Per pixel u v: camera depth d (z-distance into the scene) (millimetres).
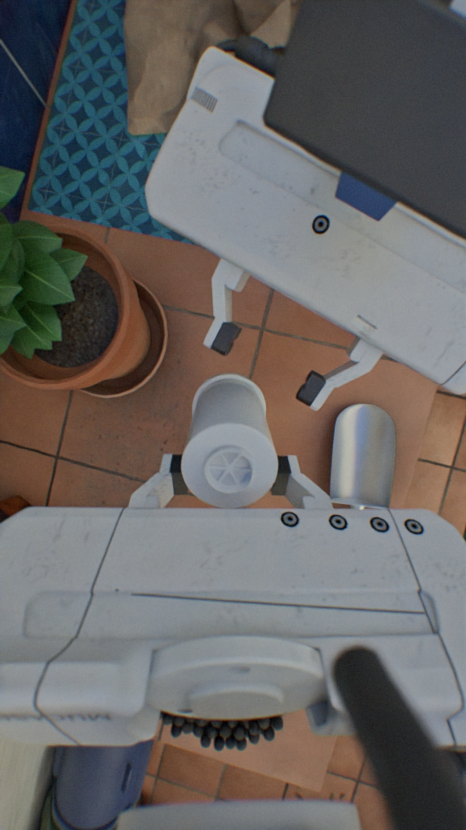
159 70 362
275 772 382
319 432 366
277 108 84
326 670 100
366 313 162
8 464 399
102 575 122
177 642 99
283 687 104
